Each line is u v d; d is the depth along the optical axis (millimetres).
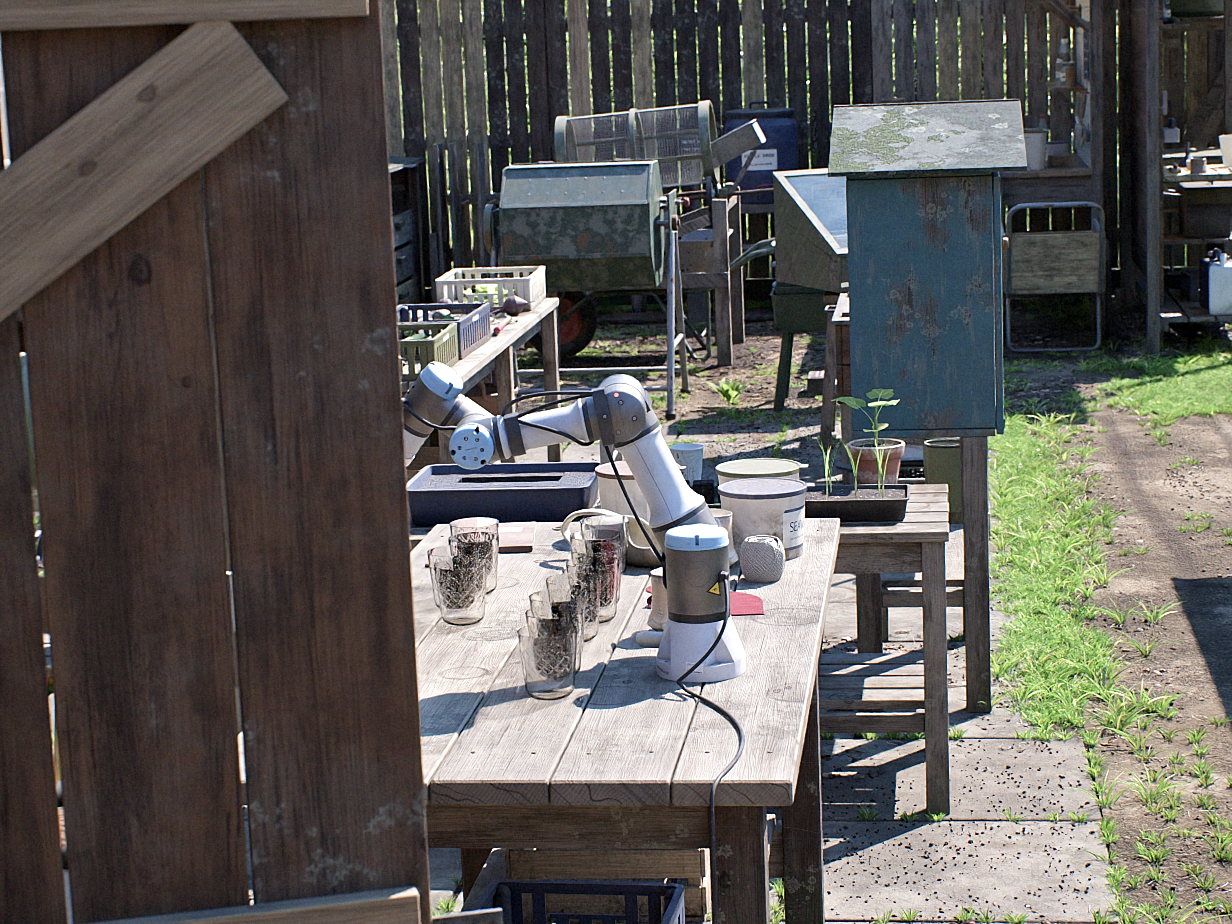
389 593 1987
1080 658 6509
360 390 1956
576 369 11353
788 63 14337
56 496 1917
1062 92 14175
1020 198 12866
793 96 14366
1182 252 14250
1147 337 11775
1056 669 6445
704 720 3361
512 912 3874
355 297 1943
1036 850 5130
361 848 2016
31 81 1864
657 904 3830
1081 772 5628
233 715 1975
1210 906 4770
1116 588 7351
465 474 5772
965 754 5795
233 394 1934
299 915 1990
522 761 3212
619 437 3550
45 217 1861
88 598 1935
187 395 1927
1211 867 4996
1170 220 13106
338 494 1965
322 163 1921
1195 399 10602
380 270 1944
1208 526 8098
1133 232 13218
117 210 1872
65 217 1865
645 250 10666
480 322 8021
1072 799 5443
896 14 14214
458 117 14631
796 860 4612
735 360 12353
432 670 3678
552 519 5479
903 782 5607
